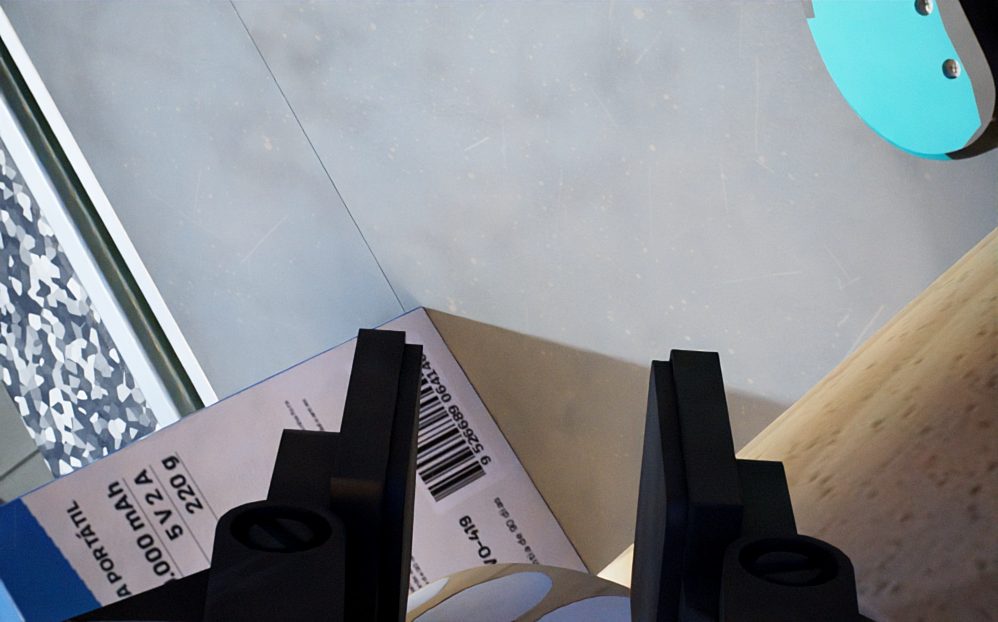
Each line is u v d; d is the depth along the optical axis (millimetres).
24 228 730
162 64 620
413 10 559
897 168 489
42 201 679
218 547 220
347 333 608
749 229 517
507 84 548
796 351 520
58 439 753
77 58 641
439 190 572
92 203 681
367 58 573
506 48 545
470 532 564
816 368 518
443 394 578
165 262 644
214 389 648
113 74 634
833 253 505
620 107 529
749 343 527
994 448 337
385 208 585
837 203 501
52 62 648
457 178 567
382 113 576
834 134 496
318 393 556
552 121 543
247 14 594
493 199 562
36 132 679
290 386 552
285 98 595
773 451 345
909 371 357
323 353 563
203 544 519
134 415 725
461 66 555
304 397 553
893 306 500
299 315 617
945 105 449
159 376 672
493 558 564
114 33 628
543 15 535
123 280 677
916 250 492
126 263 664
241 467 534
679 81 517
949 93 448
